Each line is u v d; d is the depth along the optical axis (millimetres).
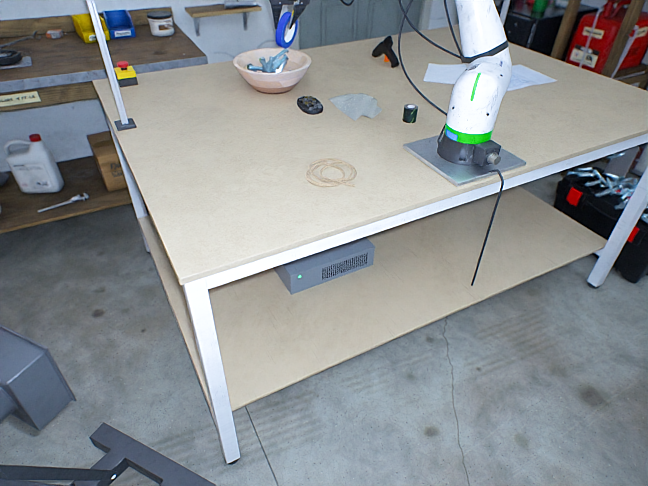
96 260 2389
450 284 1940
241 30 2724
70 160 2686
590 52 2716
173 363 1908
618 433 1702
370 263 2012
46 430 1688
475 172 1352
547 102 1773
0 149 2521
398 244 2139
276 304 1843
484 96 1260
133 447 1487
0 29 2219
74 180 2523
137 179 1329
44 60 2018
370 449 1639
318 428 1696
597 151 1550
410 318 1793
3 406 859
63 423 1708
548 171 1482
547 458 1626
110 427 1538
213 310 1815
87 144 2701
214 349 1217
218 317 1788
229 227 1161
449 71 2025
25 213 2287
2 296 2191
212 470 1580
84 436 1671
